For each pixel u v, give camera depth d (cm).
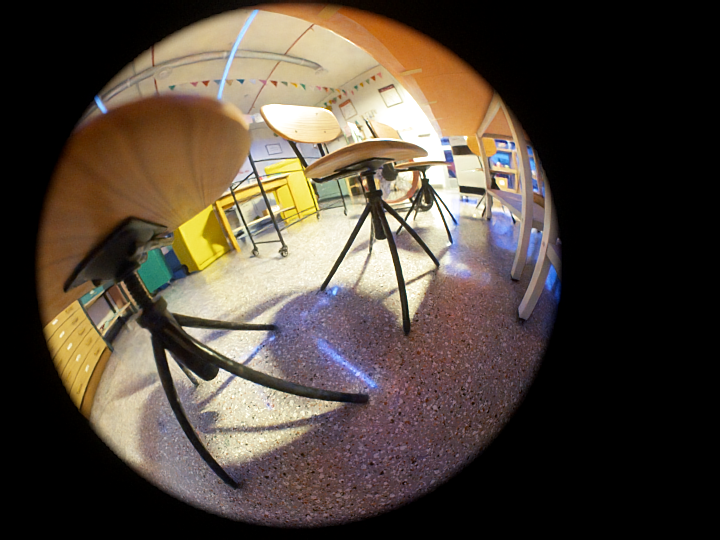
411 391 18.6
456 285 34.6
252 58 75.2
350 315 47.0
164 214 13.8
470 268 35.5
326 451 13.5
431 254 44.7
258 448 15.6
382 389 22.6
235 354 45.8
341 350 36.7
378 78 133.2
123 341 71.7
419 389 17.9
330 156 25.5
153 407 21.2
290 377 33.6
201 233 201.8
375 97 186.5
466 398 8.3
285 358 40.0
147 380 33.6
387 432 13.1
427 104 21.9
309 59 106.2
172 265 324.5
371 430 15.1
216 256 225.3
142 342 64.9
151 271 176.1
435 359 21.5
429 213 102.5
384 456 8.3
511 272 16.5
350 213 191.1
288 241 159.3
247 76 130.5
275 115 36.9
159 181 6.6
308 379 31.8
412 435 9.7
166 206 11.9
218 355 16.5
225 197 178.4
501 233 33.5
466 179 81.5
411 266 55.4
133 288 11.9
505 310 13.5
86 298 44.0
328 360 35.2
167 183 7.7
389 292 48.7
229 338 54.4
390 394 20.6
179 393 30.2
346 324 44.4
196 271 205.6
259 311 65.9
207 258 207.6
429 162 44.0
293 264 100.7
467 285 31.3
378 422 16.1
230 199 182.8
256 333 53.4
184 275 221.6
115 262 8.4
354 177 408.0
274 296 73.4
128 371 36.7
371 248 73.4
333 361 34.5
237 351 47.0
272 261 120.0
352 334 40.1
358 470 7.3
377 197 40.0
